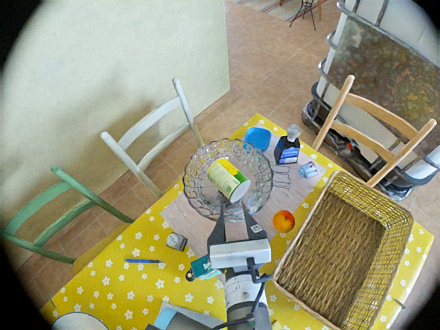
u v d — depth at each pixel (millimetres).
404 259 604
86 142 1201
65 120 1030
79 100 1030
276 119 1877
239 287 303
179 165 1694
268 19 2778
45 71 828
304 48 2396
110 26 930
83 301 595
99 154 1323
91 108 1107
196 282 619
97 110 1141
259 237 405
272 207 721
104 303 593
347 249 631
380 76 1019
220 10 1351
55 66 850
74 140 1133
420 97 886
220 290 605
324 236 658
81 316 510
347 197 696
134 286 618
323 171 778
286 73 2181
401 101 984
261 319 265
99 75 1035
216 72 1703
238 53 2399
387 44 901
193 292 605
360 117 1307
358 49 1048
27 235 1194
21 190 1024
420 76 839
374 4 876
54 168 649
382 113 800
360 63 1081
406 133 771
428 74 801
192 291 607
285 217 641
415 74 856
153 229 707
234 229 692
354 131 942
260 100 2004
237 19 2815
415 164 1109
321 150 1691
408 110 972
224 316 569
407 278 574
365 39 984
